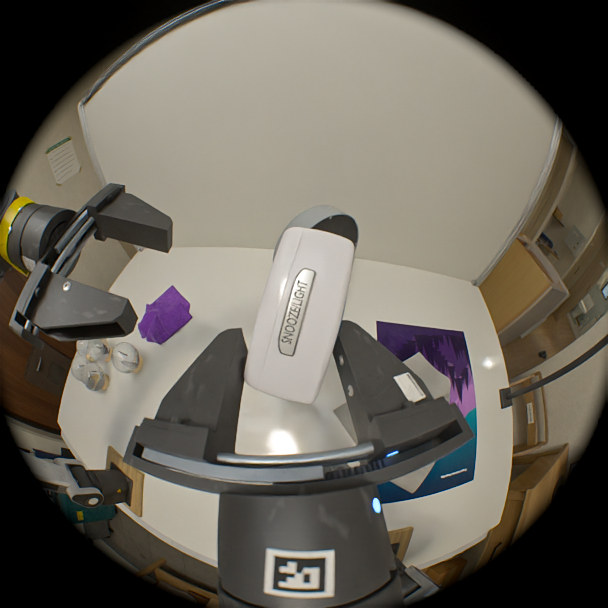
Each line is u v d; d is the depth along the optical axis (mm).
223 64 133
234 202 458
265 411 317
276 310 100
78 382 275
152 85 121
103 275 835
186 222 523
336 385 348
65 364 485
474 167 234
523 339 1084
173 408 63
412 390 69
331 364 374
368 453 53
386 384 75
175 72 115
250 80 181
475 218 340
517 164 152
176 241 600
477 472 181
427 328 419
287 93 212
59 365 431
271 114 255
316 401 330
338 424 303
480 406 281
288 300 100
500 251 373
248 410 317
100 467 152
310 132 287
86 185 467
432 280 520
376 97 192
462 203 324
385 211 417
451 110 151
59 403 365
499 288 791
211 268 543
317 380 101
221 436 60
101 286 827
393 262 551
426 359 370
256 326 103
